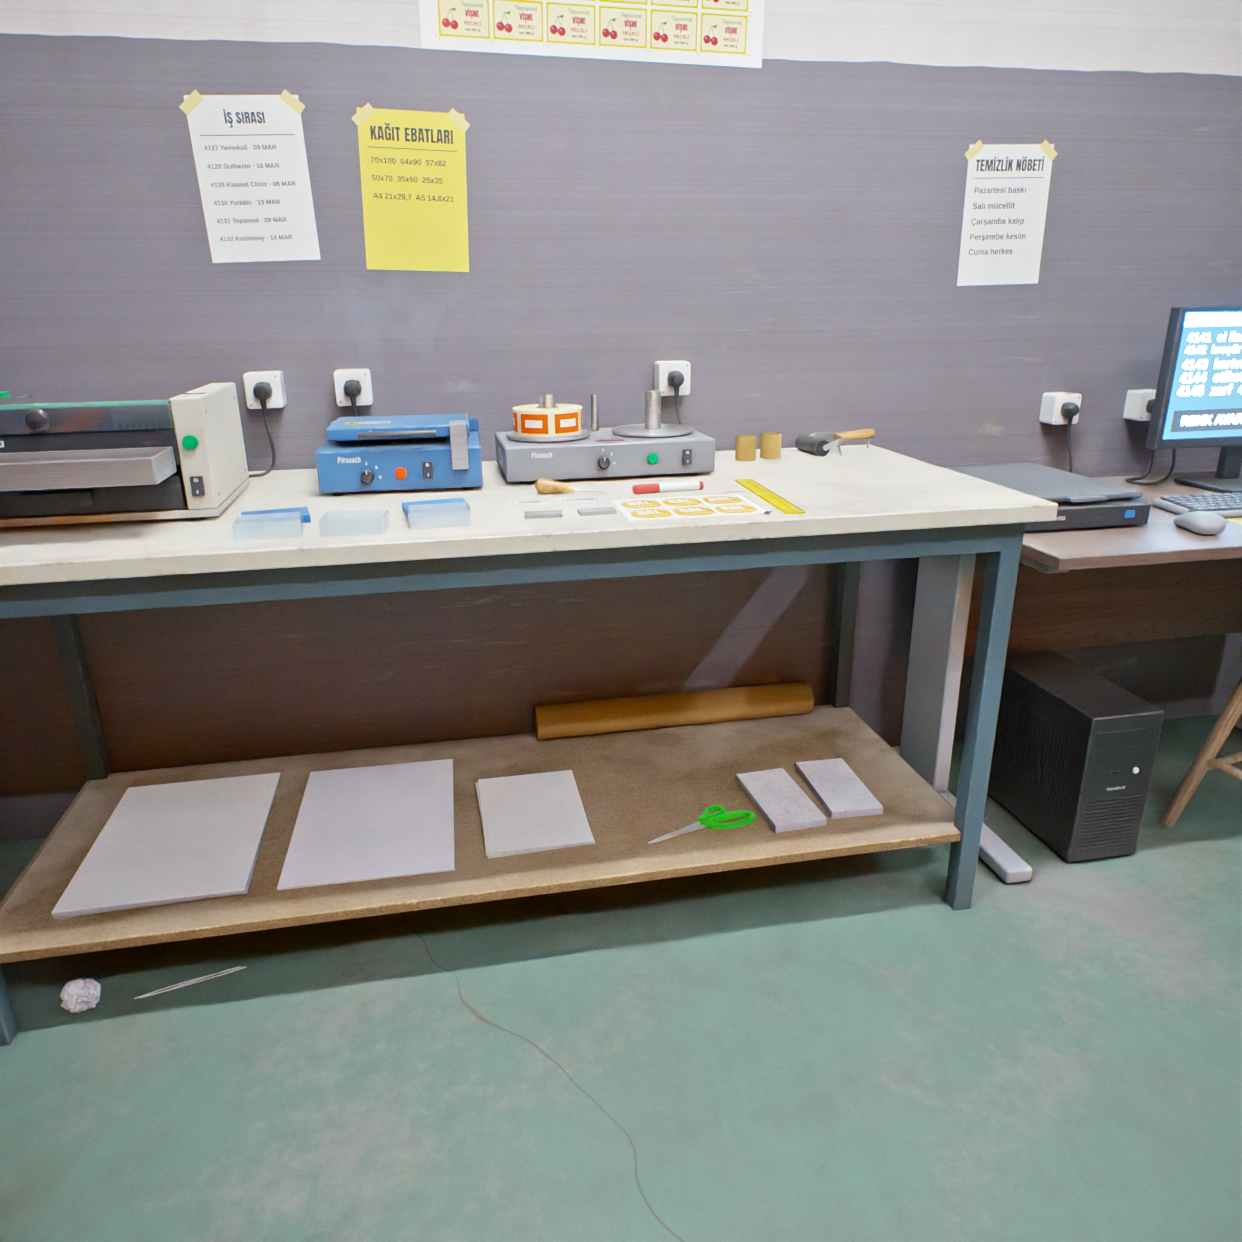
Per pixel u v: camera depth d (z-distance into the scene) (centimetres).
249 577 138.7
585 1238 123.2
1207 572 235.4
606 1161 134.2
